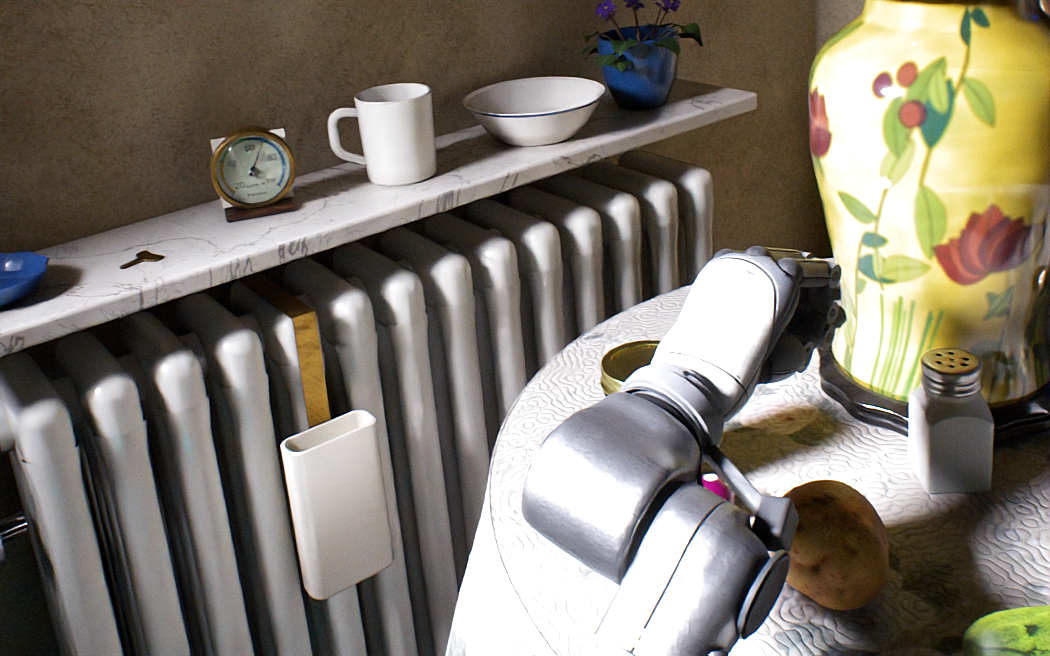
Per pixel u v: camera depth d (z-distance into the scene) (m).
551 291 1.230
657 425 0.628
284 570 1.099
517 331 1.214
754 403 0.930
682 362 0.676
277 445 1.163
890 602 0.692
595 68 1.446
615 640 0.561
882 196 0.809
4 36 1.028
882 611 0.685
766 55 1.629
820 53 0.867
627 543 0.578
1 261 1.009
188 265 0.999
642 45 1.298
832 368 0.924
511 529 0.801
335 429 1.089
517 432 0.925
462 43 1.320
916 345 0.849
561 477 0.602
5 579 1.126
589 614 0.709
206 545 1.045
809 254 0.742
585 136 1.259
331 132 1.154
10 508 1.116
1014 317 0.827
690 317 0.696
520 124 1.208
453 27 1.308
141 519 1.000
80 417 1.001
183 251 1.035
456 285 1.149
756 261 0.698
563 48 1.409
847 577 0.658
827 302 0.730
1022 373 0.842
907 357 0.855
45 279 1.002
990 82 0.755
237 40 1.158
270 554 1.088
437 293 1.156
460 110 1.336
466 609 0.819
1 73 1.033
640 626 0.559
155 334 1.041
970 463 0.779
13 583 1.132
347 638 1.160
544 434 0.917
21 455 0.973
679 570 0.563
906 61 0.783
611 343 1.058
